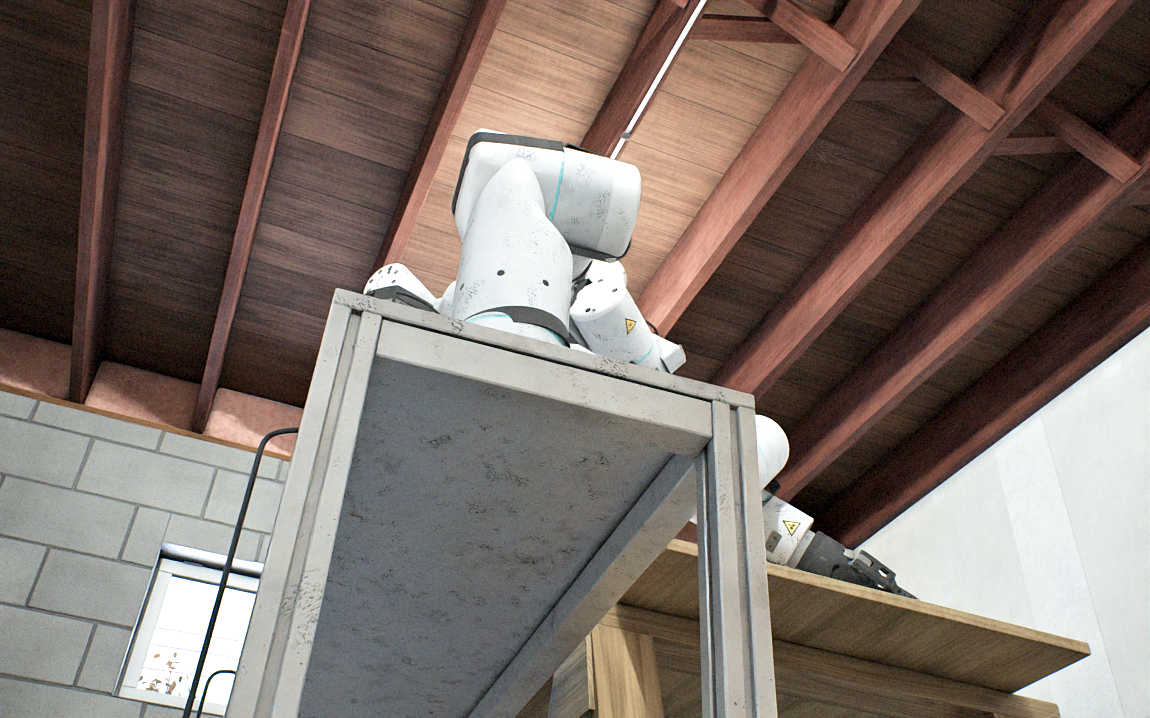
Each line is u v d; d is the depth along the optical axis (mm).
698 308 3432
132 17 2653
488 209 1145
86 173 2791
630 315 1675
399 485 1035
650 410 872
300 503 719
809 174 2972
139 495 3483
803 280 3252
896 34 2524
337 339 809
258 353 3736
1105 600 2912
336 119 2908
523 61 2729
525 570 1159
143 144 3014
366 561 1162
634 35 2652
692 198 3064
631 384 882
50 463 3432
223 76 2816
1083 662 2922
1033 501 3273
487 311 1047
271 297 3499
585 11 2607
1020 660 1469
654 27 2542
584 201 1195
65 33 2736
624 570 1066
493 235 1116
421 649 1338
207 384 3494
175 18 2684
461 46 2620
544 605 1223
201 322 3619
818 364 3621
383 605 1245
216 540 3493
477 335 856
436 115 2740
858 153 2905
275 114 2606
